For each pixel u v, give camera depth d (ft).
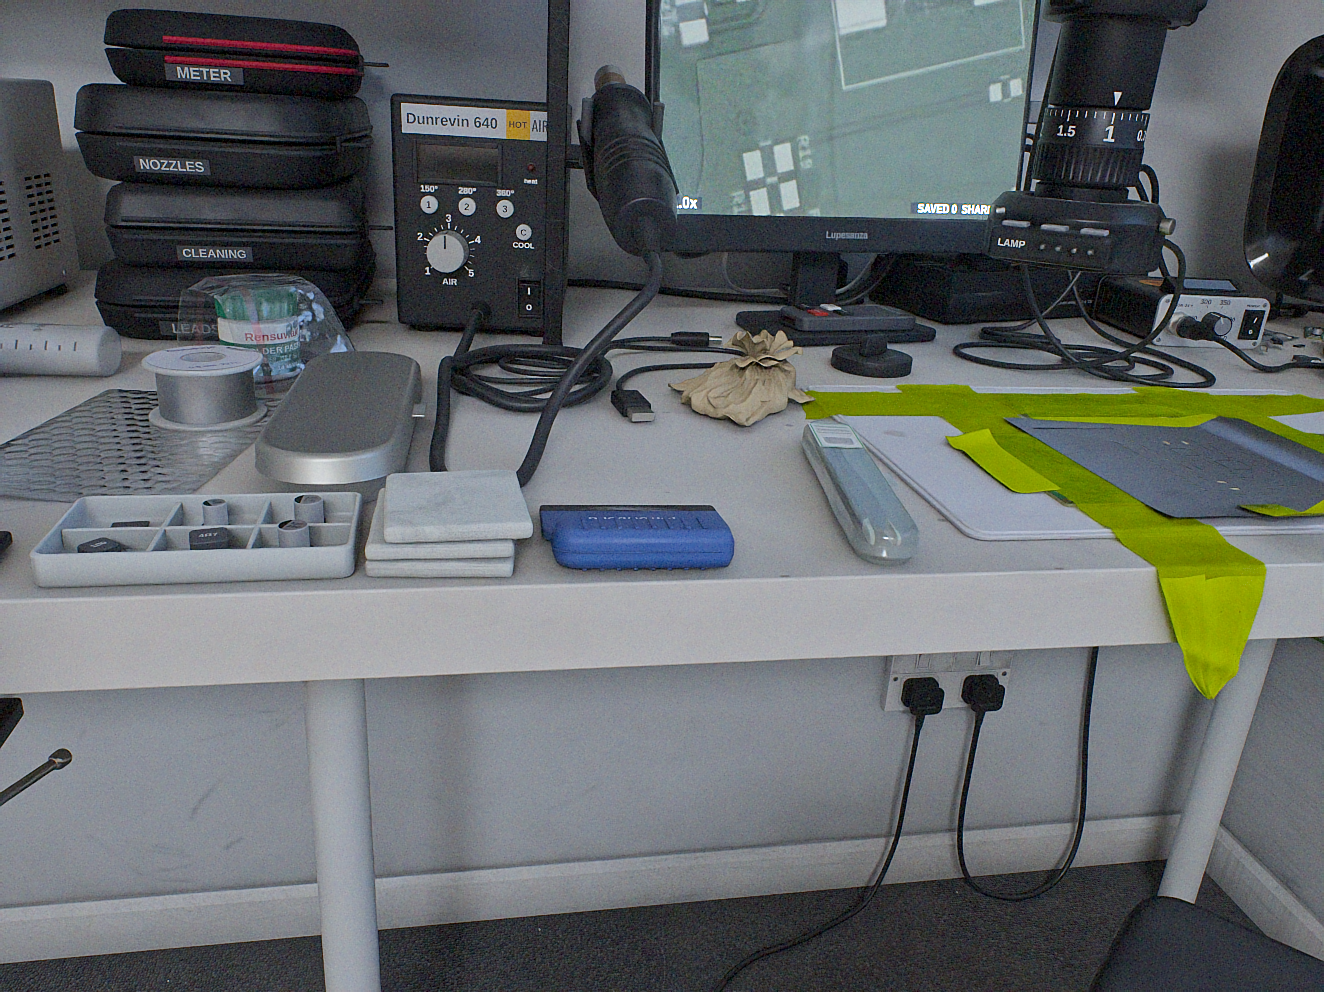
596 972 3.653
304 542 1.135
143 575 1.074
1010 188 2.569
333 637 1.115
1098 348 2.432
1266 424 1.943
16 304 2.294
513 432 1.644
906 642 1.257
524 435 1.633
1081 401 2.001
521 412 1.750
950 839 4.146
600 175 1.808
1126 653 3.999
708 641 1.205
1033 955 3.851
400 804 3.643
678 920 3.909
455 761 3.619
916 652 1.266
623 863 3.889
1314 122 2.787
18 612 1.042
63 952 3.566
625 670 3.610
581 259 3.057
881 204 2.438
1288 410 2.054
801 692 3.783
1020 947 3.884
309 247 2.060
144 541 1.143
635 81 2.902
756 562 1.230
